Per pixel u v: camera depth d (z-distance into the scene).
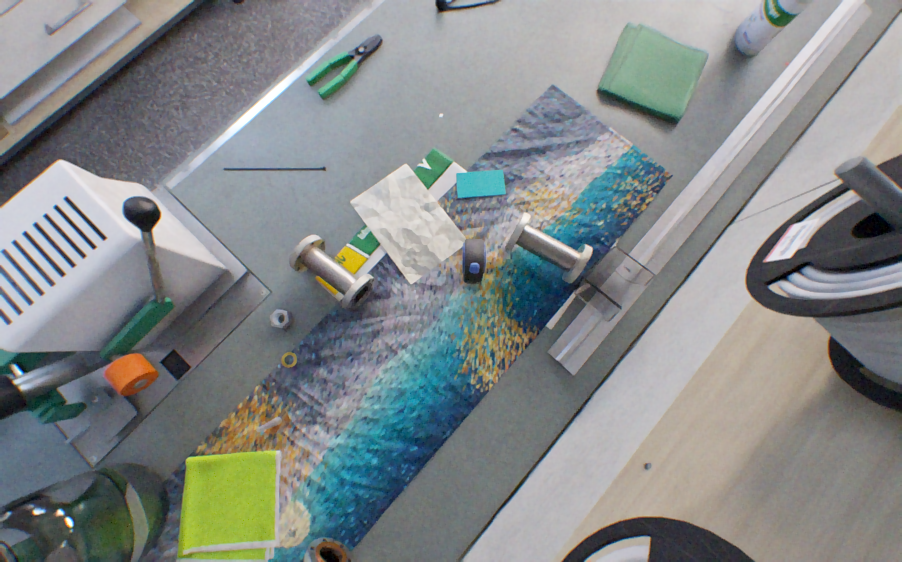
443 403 0.580
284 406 0.580
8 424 0.576
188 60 1.713
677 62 0.685
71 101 1.539
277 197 0.647
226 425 0.574
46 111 1.487
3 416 0.471
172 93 1.681
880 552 0.166
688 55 0.686
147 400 0.583
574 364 0.588
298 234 0.635
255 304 0.611
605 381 0.594
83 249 0.433
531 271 0.620
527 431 0.573
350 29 0.713
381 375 0.589
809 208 0.241
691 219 0.634
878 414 0.208
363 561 0.539
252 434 0.572
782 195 0.565
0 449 0.569
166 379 0.589
